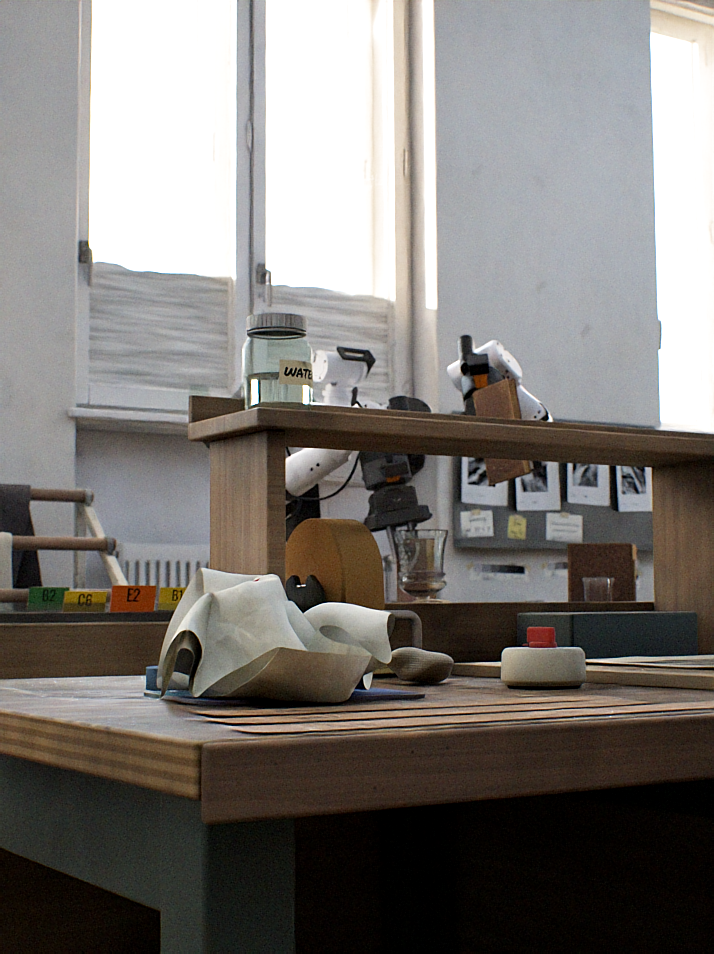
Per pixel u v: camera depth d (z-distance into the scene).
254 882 0.865
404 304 5.259
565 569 5.387
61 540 4.046
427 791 0.886
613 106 5.676
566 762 0.942
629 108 5.718
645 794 1.378
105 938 1.533
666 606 1.963
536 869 1.583
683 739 0.995
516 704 1.107
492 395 3.003
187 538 4.777
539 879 1.578
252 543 1.567
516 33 5.454
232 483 1.610
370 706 1.089
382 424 1.604
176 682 1.230
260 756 0.831
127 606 1.911
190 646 1.136
